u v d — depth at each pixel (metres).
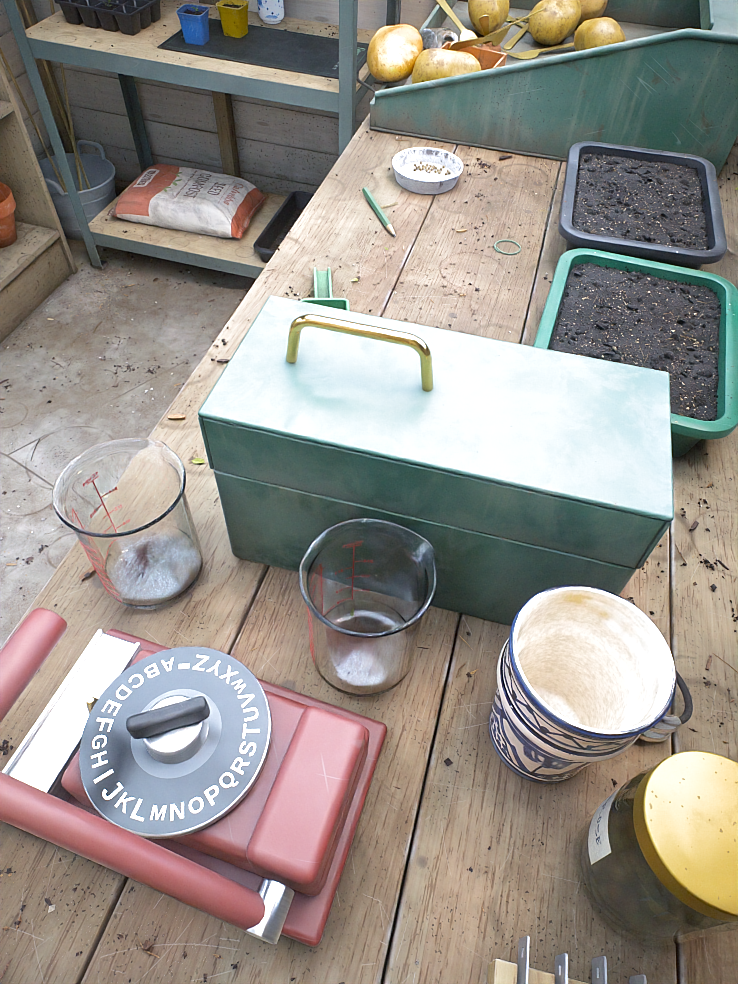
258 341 0.409
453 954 0.341
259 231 2.166
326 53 1.737
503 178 0.864
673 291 0.636
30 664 0.275
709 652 0.453
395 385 0.389
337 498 0.396
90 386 1.874
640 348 0.588
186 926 0.344
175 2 1.929
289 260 0.727
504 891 0.359
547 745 0.328
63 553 1.526
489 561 0.404
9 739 0.398
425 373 0.376
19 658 0.273
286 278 0.706
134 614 0.452
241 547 0.469
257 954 0.338
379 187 0.836
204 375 0.605
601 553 0.371
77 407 1.820
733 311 0.606
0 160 1.945
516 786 0.393
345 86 1.583
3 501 1.611
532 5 1.254
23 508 1.601
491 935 0.347
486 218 0.800
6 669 0.269
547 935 0.348
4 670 0.268
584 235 0.679
